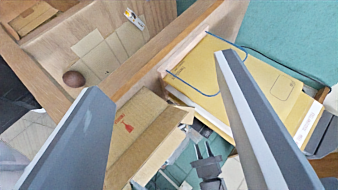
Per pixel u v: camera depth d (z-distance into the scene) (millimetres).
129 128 258
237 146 55
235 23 526
